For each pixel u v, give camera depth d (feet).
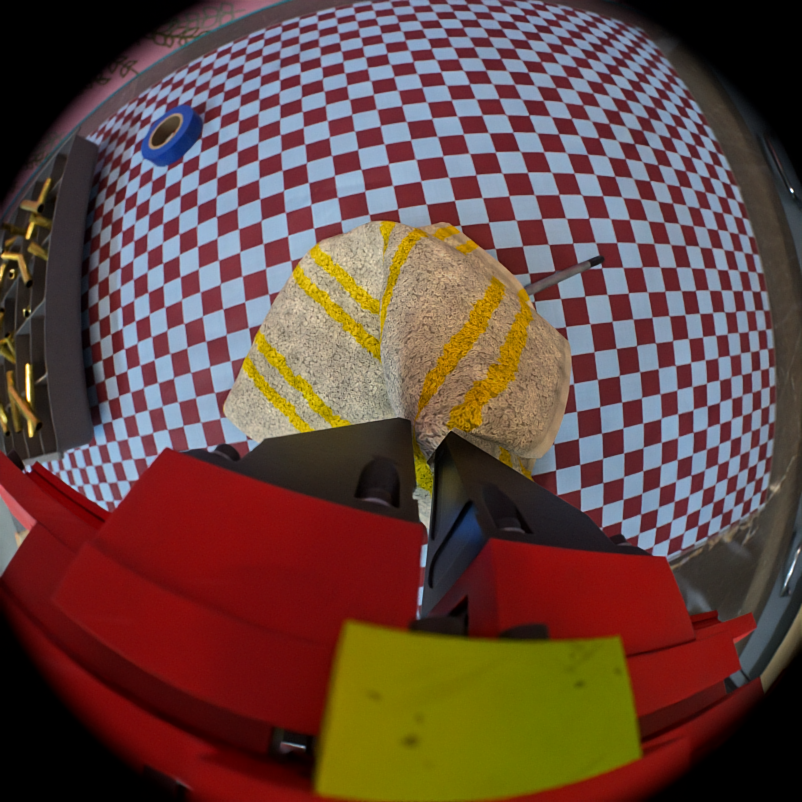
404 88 0.583
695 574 0.750
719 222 0.591
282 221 0.646
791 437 0.672
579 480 0.709
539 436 0.337
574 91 0.559
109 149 0.596
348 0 0.506
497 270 0.592
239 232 0.651
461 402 0.316
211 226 0.649
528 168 0.611
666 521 0.720
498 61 0.554
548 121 0.584
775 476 0.694
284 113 0.598
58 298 0.528
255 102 0.590
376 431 0.290
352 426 0.284
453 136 0.605
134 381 0.710
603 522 0.723
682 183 0.583
